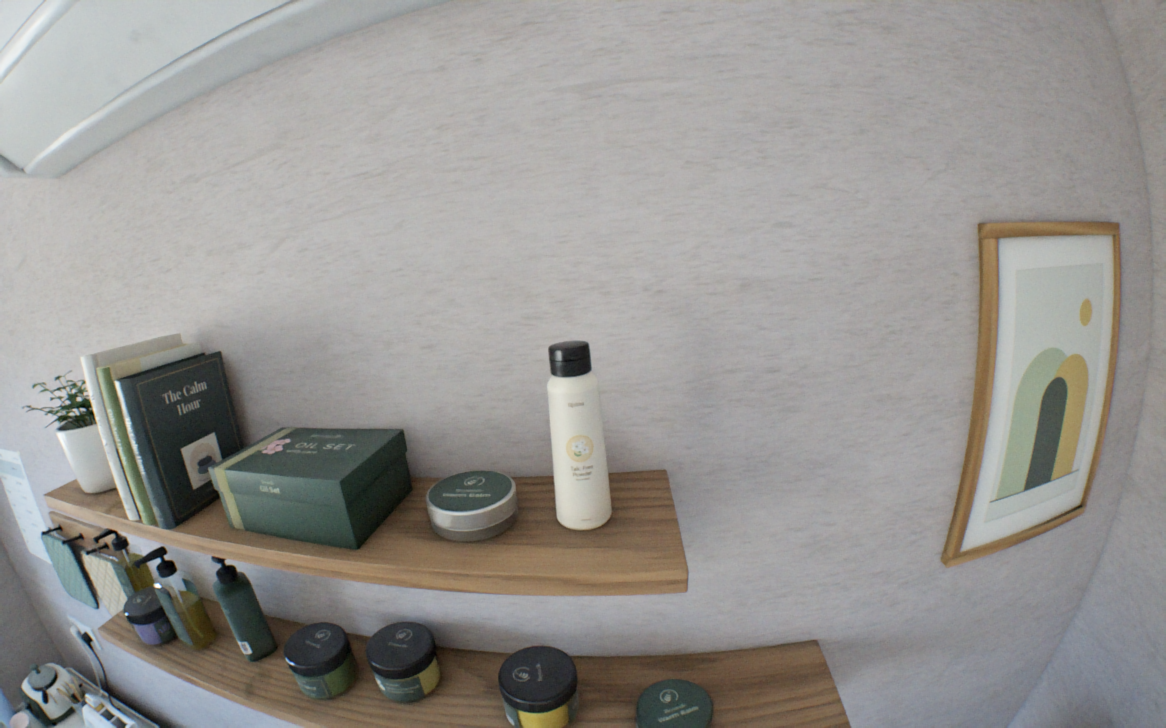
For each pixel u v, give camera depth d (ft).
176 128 1.699
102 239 1.923
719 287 1.346
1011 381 1.090
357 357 1.670
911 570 1.318
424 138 1.470
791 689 1.263
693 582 1.533
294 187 1.610
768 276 1.303
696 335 1.388
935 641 1.320
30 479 2.657
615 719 1.352
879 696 1.423
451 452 1.651
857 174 1.176
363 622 1.937
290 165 1.599
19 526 2.977
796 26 1.132
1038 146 0.938
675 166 1.312
